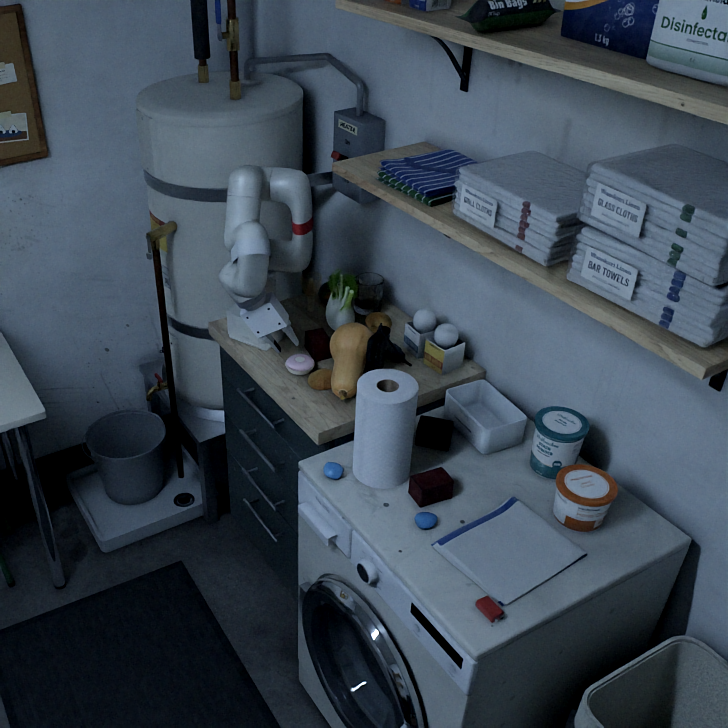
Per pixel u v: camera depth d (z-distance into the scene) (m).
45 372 2.872
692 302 1.218
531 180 1.522
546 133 1.660
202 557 2.751
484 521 1.656
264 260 1.867
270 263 2.065
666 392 1.594
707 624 1.679
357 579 1.756
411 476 1.711
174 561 2.741
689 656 1.693
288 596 2.602
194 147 2.188
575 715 1.634
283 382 2.056
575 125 1.589
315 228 2.618
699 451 1.567
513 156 1.626
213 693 2.323
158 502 2.923
